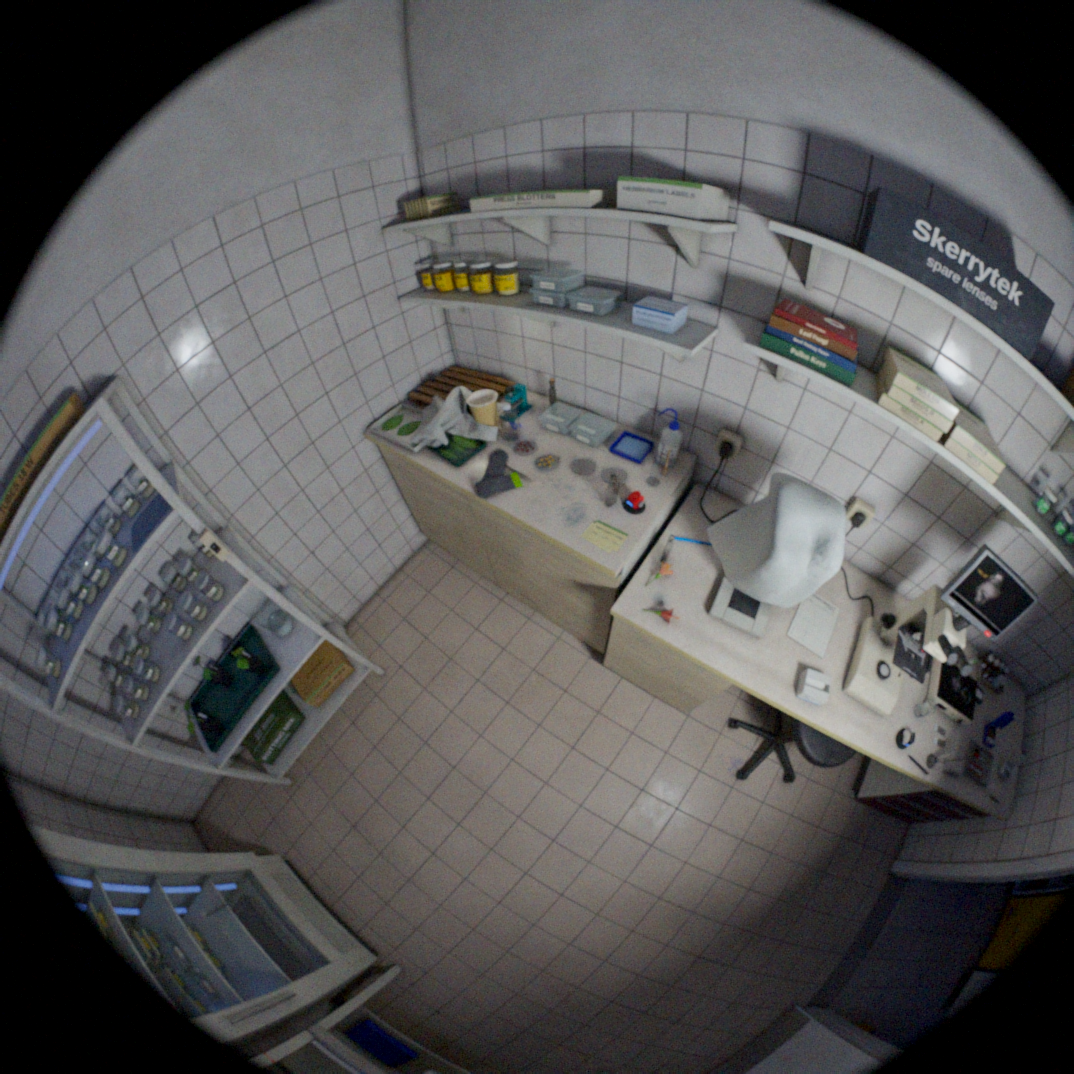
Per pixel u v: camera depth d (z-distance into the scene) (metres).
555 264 1.004
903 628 0.767
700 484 1.368
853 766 1.334
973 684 0.750
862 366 0.698
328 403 1.225
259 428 1.009
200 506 0.904
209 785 1.163
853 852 1.056
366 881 1.087
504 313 1.286
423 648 1.813
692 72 0.303
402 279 1.169
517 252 1.029
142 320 0.416
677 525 1.256
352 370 1.239
